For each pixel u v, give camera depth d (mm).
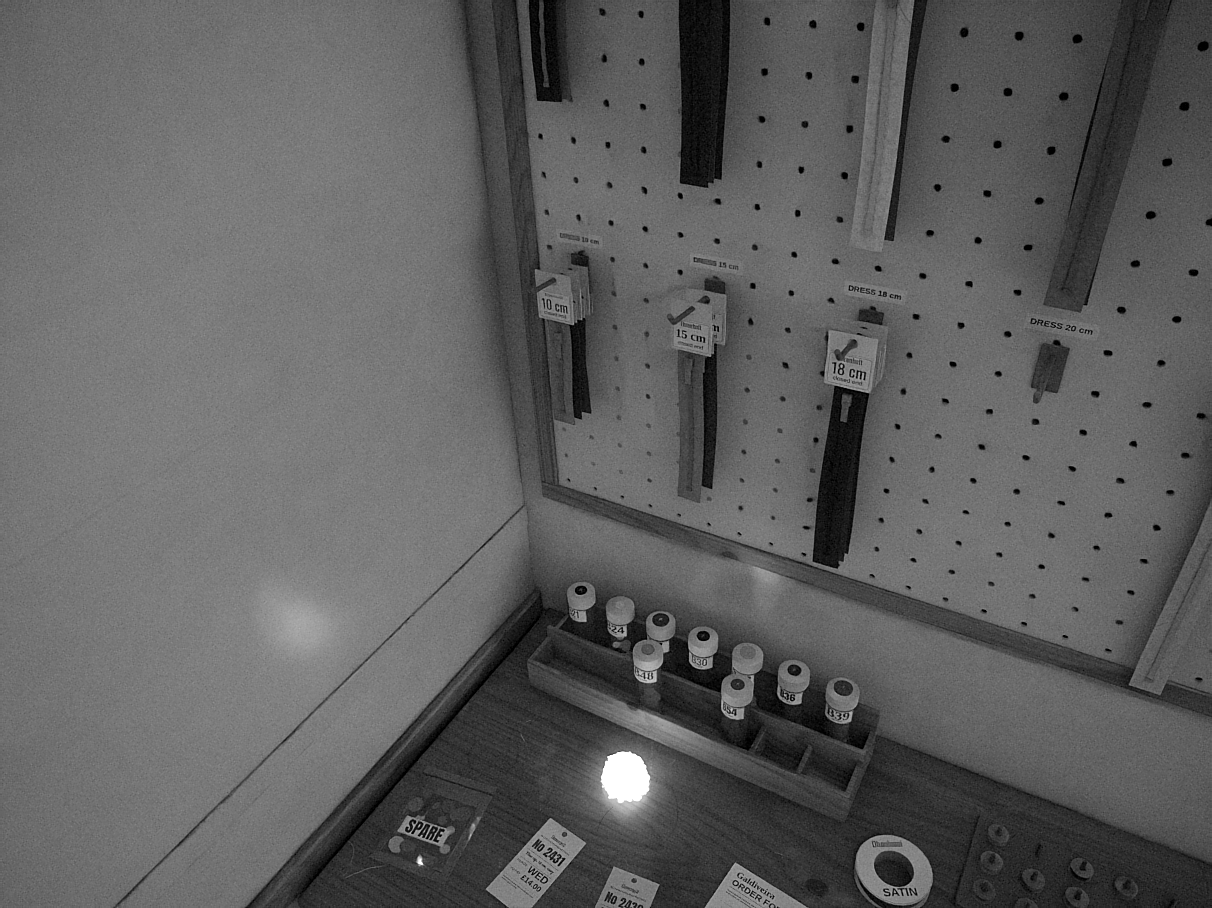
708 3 660
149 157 612
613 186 837
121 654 696
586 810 995
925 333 760
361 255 806
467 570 1087
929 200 702
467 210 918
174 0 599
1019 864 918
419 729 1069
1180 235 630
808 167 737
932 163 687
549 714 1103
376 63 764
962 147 671
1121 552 774
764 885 916
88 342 609
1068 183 648
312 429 810
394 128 801
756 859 941
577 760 1048
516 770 1041
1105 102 570
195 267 665
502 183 924
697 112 706
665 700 1093
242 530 769
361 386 850
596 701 1083
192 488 713
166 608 722
